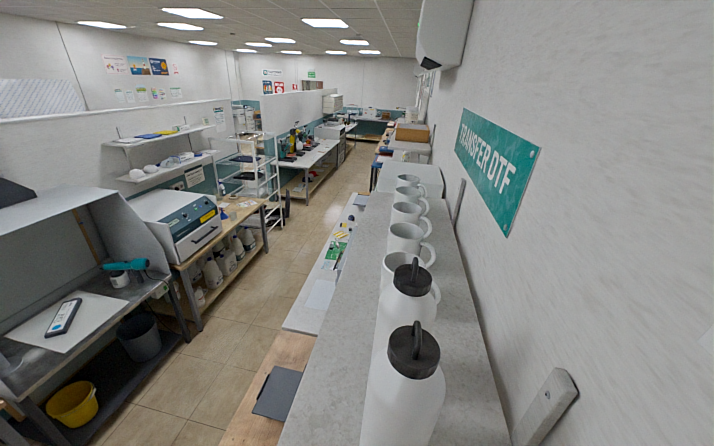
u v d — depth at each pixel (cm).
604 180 27.4
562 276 31.8
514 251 44.8
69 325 171.5
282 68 1087.6
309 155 568.9
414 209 76.9
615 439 22.3
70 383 207.9
